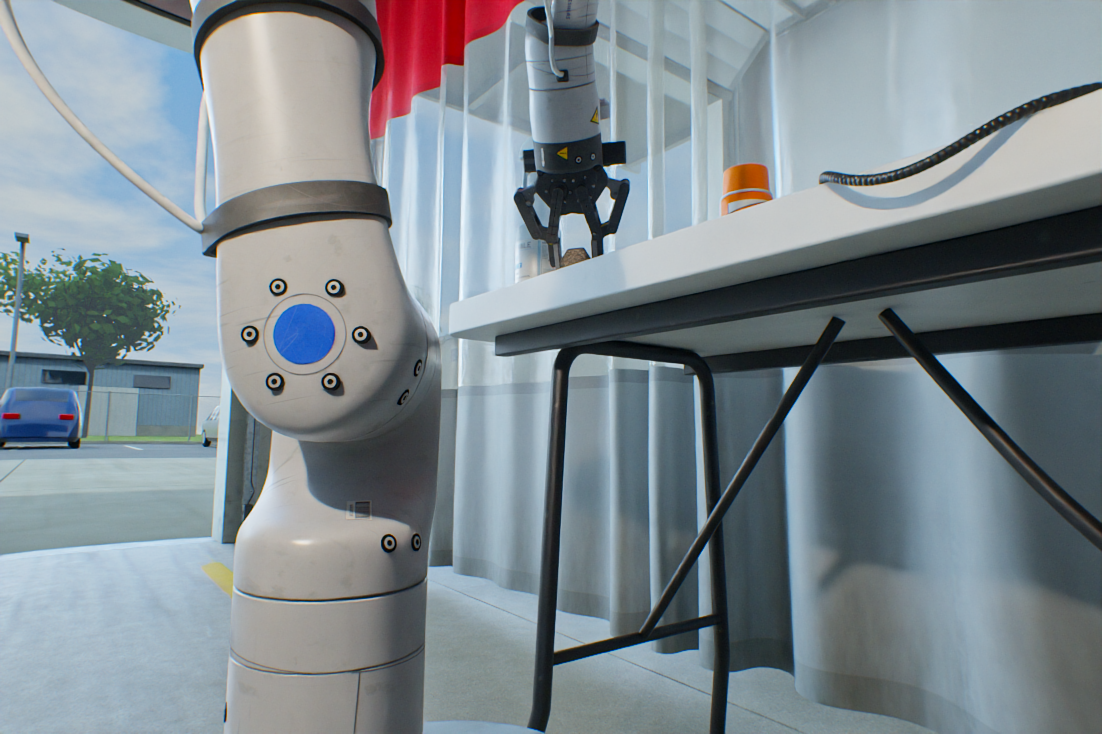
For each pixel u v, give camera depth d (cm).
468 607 204.8
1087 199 38.3
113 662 153.1
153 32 330.2
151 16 318.0
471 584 236.0
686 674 149.7
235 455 321.6
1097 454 93.1
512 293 78.6
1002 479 96.9
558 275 71.4
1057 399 94.8
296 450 34.3
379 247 28.4
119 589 221.7
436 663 154.6
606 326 72.9
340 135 29.0
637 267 61.4
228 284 28.0
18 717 129.1
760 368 103.2
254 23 29.0
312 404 26.9
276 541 28.0
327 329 27.1
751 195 99.9
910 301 65.6
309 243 27.6
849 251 48.6
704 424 105.7
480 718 124.9
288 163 28.2
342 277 27.5
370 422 28.3
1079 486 93.3
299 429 27.3
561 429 86.3
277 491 32.6
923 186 41.1
